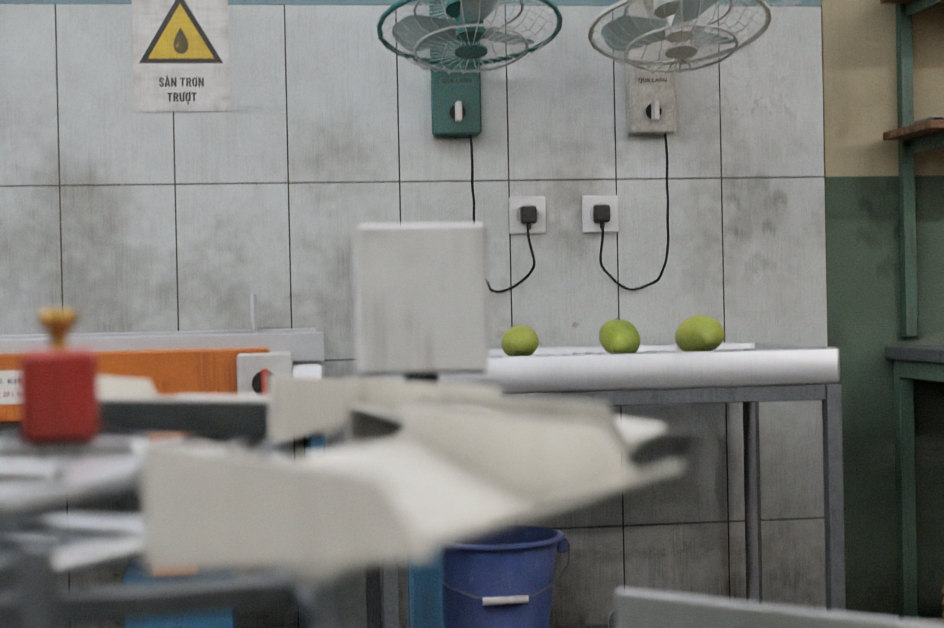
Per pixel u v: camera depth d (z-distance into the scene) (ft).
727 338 12.072
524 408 2.815
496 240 11.834
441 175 11.776
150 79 11.484
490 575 10.257
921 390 12.278
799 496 12.155
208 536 1.866
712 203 12.050
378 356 4.768
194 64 11.525
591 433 2.315
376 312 4.766
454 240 4.796
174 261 11.524
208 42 11.537
